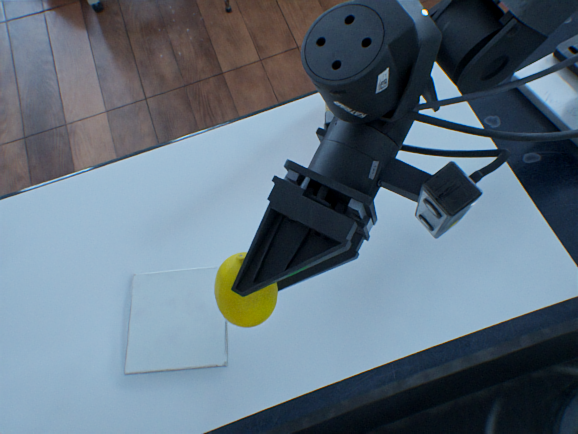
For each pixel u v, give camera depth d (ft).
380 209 1.966
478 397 0.623
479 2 1.184
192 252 1.979
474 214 1.912
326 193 1.155
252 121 2.224
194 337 1.806
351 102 1.065
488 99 2.131
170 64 5.998
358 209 1.122
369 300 1.814
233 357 1.783
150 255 1.995
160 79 5.915
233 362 1.775
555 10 1.101
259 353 1.778
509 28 1.096
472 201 1.026
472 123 2.087
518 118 2.074
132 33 6.285
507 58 1.212
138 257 1.997
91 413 1.760
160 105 5.745
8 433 1.768
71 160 5.546
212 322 1.822
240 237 1.983
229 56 5.948
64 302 1.950
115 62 6.106
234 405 1.714
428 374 0.539
